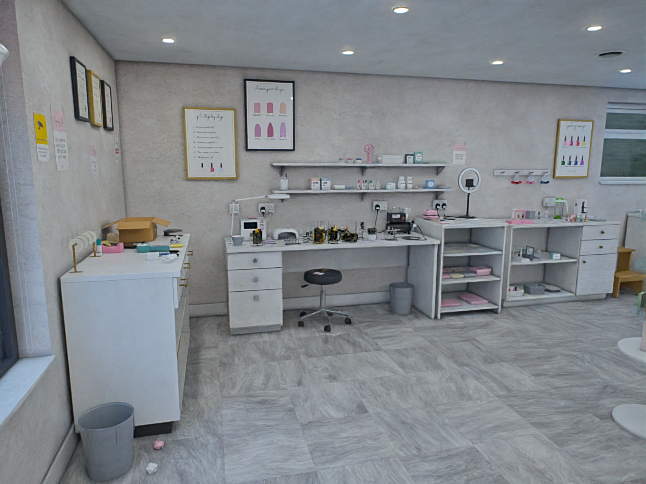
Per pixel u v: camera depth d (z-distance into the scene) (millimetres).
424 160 4604
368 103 4363
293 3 2441
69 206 2400
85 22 2778
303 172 4318
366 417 2584
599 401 2767
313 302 4544
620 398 2804
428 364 3275
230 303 3723
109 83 3527
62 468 2089
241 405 2709
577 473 2118
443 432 2441
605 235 4683
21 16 1863
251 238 4024
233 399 2778
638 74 4300
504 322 4159
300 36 3066
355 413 2625
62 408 2168
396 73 4287
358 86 4311
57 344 2135
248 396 2815
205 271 4244
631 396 2828
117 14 2628
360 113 4359
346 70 4159
